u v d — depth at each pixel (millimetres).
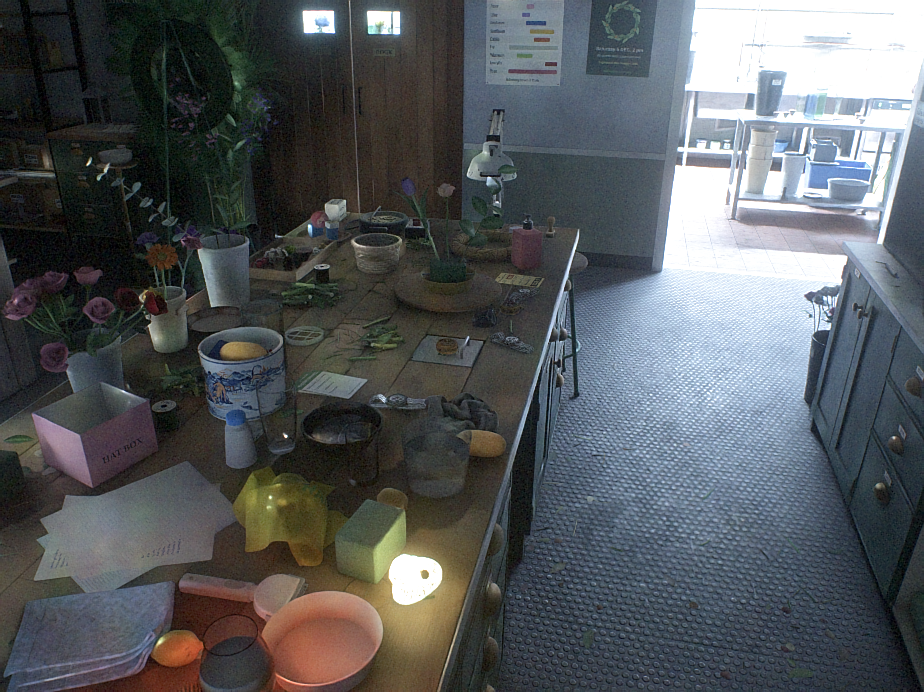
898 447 2210
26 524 1294
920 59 8021
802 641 2210
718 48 8444
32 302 1533
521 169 5138
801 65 8320
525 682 2075
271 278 2419
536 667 2122
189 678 1006
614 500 2837
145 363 1869
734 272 5212
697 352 4031
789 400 3555
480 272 2506
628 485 2926
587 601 2359
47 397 1705
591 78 4792
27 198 5981
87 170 5290
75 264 5249
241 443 1440
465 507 1356
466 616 1153
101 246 5621
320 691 964
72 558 1212
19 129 5343
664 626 2265
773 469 3030
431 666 1031
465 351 1952
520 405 1696
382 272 2480
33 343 4054
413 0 4909
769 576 2464
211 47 3837
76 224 5506
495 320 2096
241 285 2158
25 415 1631
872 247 2883
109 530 1281
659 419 3386
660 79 4700
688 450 3155
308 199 5683
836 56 8201
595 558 2542
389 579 1186
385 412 1662
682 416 3412
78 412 1500
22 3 4926
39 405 1672
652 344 4118
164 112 4075
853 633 2237
